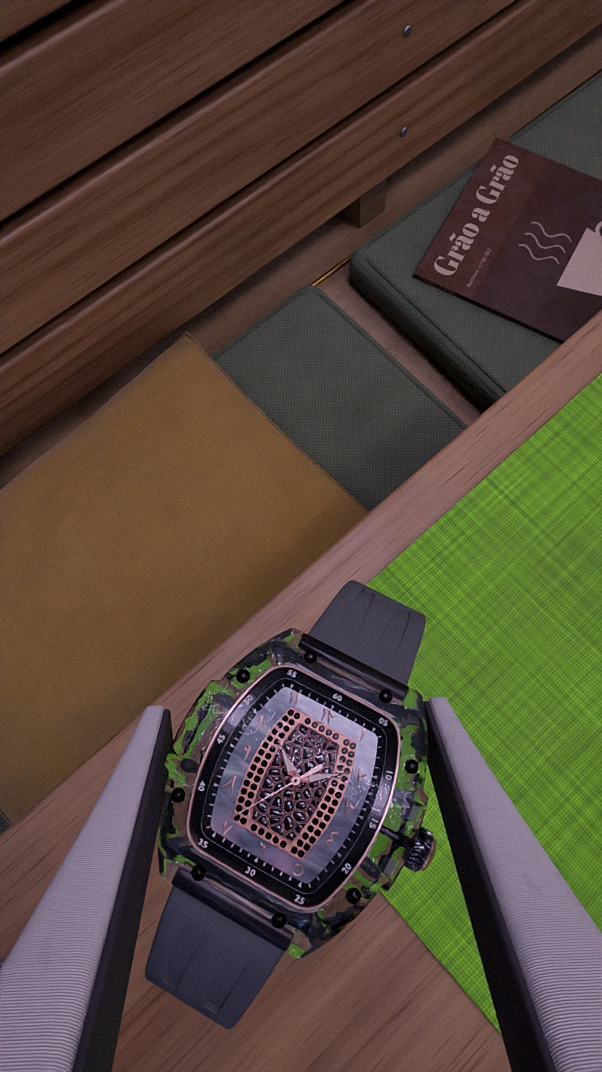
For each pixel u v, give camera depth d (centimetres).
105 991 8.8
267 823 12.8
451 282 76.7
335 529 58.3
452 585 37.2
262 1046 31.1
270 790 13.0
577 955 8.9
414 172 88.4
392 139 71.5
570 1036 8.0
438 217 80.1
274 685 13.5
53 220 52.8
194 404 62.3
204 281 67.5
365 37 60.5
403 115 70.1
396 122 70.2
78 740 52.3
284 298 82.8
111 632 54.1
